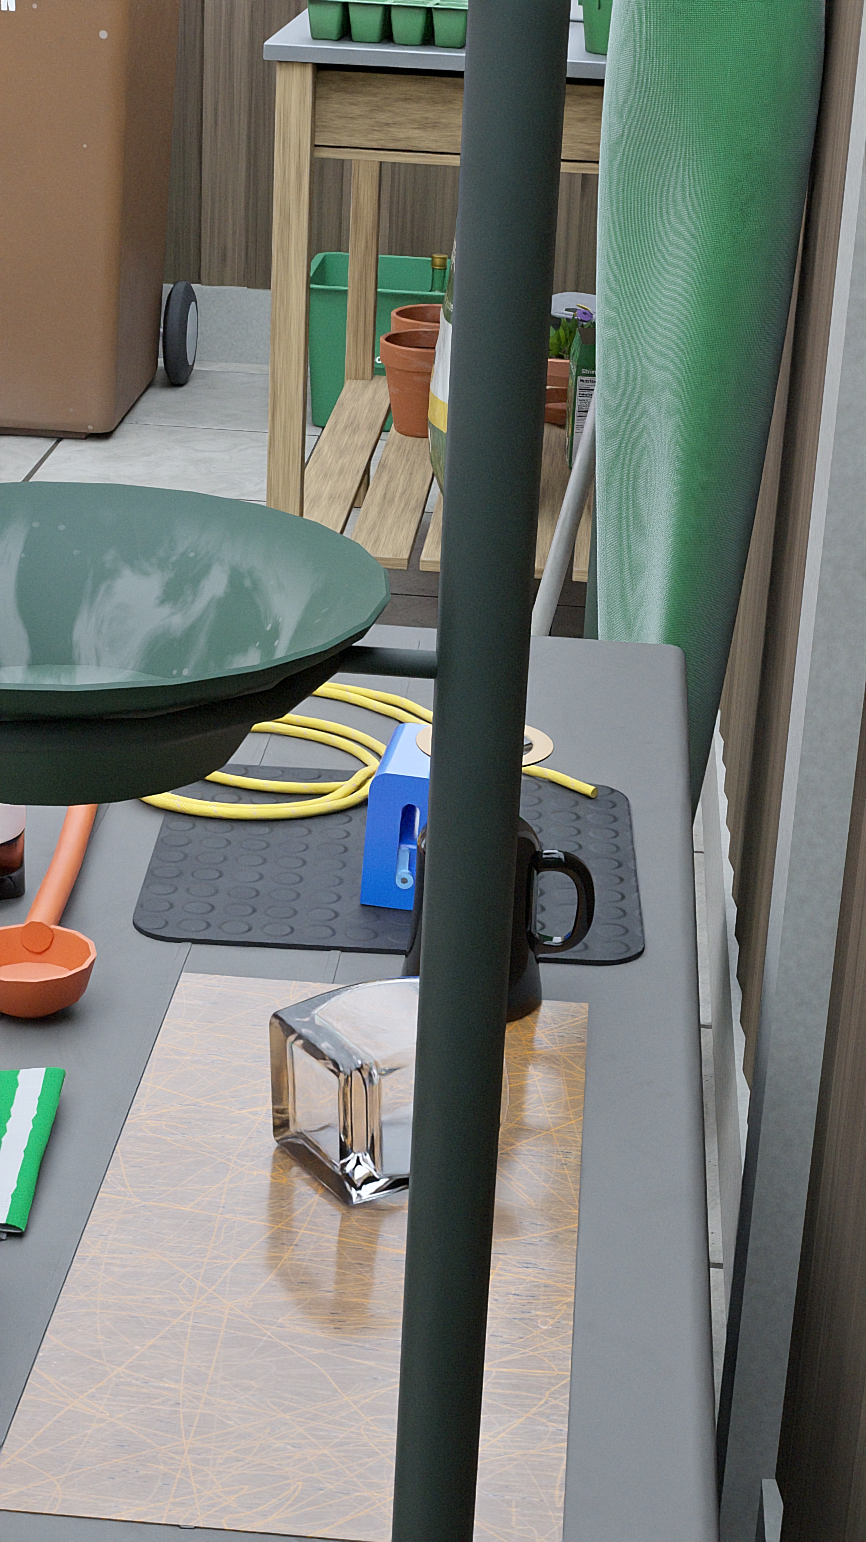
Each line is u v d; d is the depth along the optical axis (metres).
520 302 0.658
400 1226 1.235
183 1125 1.314
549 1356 1.143
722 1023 2.553
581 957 1.509
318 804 1.684
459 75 3.780
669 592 2.278
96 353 4.671
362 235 4.280
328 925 1.533
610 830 1.685
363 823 1.677
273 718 0.671
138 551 0.771
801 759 1.585
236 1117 1.324
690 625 2.290
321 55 3.219
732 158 2.159
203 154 5.252
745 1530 1.792
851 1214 1.463
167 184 5.025
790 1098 1.669
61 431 4.773
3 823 1.514
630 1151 1.313
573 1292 1.190
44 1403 1.094
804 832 1.602
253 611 0.746
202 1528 1.025
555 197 0.656
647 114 2.198
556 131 0.647
